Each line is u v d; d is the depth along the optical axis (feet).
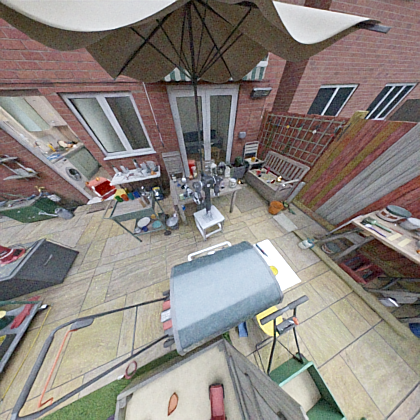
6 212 7.073
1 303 3.628
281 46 2.884
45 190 7.815
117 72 3.769
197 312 1.784
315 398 2.776
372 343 3.710
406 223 3.901
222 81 5.642
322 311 4.302
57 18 1.212
